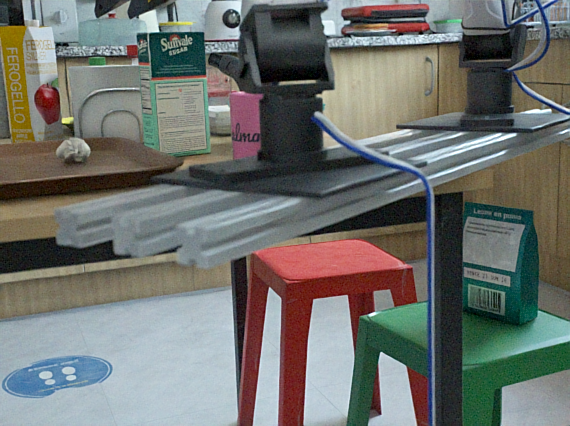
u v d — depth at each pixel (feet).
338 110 9.983
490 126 3.625
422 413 5.553
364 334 4.474
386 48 10.064
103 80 4.361
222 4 10.120
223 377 7.463
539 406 6.700
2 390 7.404
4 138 4.987
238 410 6.316
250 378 6.294
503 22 3.707
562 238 9.126
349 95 10.000
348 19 11.005
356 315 6.429
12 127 4.323
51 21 9.217
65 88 8.824
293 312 5.218
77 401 7.098
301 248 5.983
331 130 2.558
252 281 5.980
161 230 2.148
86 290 9.498
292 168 2.522
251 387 6.318
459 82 10.506
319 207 2.346
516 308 4.230
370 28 9.991
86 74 4.339
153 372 7.642
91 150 4.174
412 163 2.673
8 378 7.661
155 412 6.818
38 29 4.280
